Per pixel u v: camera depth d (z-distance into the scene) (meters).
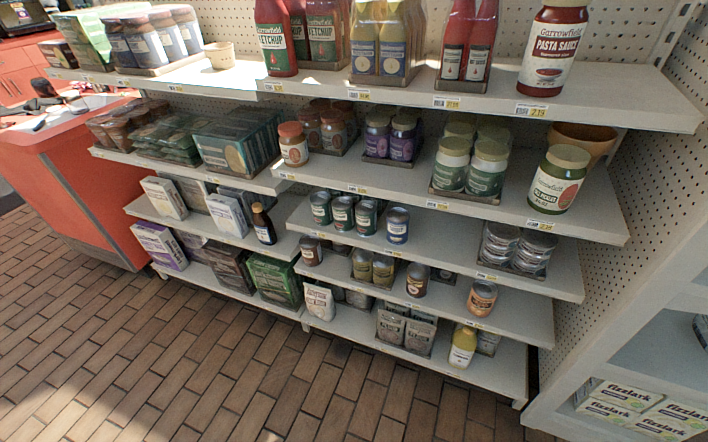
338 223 1.010
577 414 1.042
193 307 1.612
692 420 0.862
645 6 0.679
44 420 1.246
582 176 0.649
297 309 1.383
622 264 0.767
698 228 0.505
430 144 0.996
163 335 1.501
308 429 1.177
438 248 0.953
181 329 1.520
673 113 0.529
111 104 1.455
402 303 1.094
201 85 0.874
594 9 0.711
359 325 1.326
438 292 1.091
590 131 0.801
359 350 1.397
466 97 0.633
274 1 0.685
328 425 1.184
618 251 0.799
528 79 0.597
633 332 0.688
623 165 0.875
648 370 0.791
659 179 0.694
